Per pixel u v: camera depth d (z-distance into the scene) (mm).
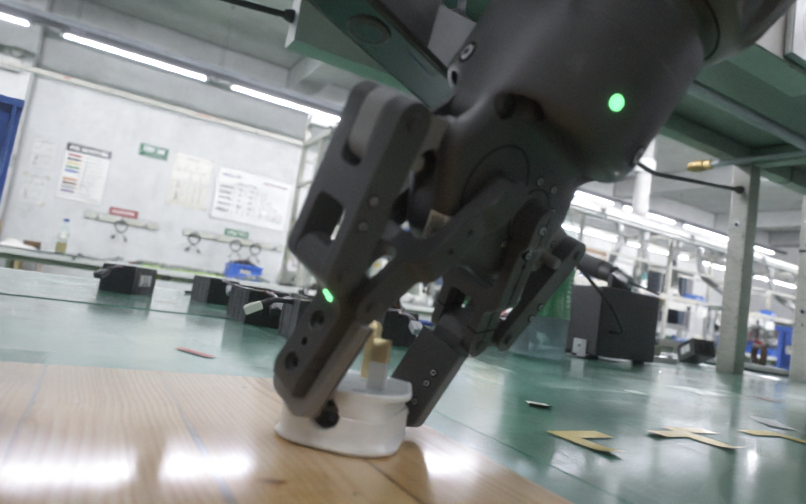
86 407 196
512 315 235
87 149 5832
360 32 223
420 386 226
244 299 647
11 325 367
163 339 409
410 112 146
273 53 6519
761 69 603
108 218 5899
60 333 365
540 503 167
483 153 173
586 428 307
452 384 397
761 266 11955
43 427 168
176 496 133
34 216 5598
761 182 7648
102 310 543
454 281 226
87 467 142
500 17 177
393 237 180
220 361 351
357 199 151
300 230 167
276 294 654
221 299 886
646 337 980
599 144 169
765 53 569
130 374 260
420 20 223
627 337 956
